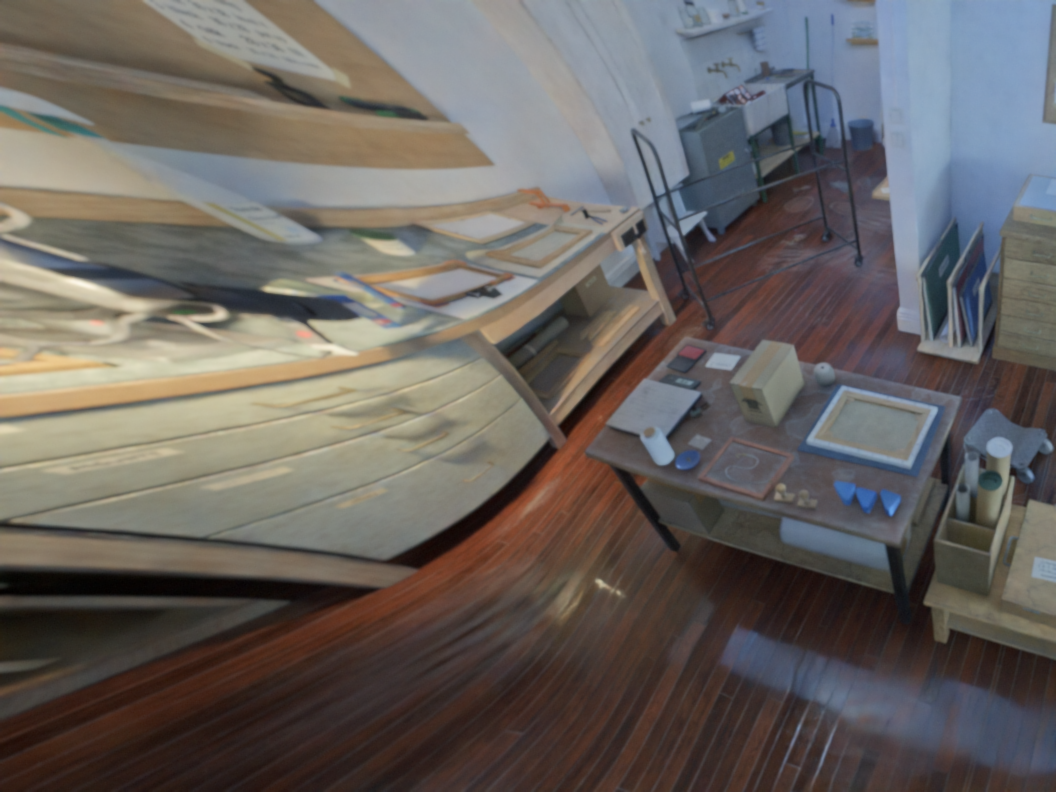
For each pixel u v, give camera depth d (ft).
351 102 8.845
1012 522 7.217
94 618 7.594
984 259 11.540
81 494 6.556
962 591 6.568
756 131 14.330
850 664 7.269
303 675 7.209
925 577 8.112
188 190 7.991
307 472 7.029
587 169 11.175
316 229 8.606
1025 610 6.195
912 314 11.545
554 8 9.757
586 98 10.155
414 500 7.610
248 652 7.458
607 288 11.371
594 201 11.527
